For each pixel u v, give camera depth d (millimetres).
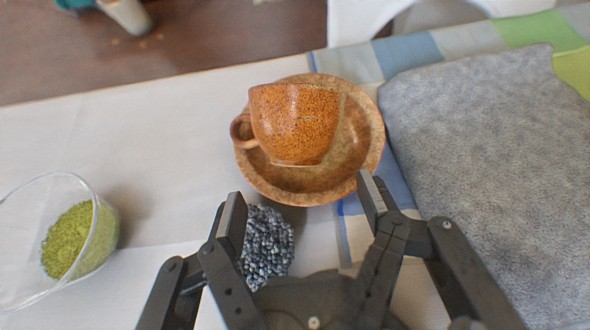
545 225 155
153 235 218
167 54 1436
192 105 276
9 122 301
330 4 444
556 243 150
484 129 187
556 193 162
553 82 198
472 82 201
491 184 169
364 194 128
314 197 191
